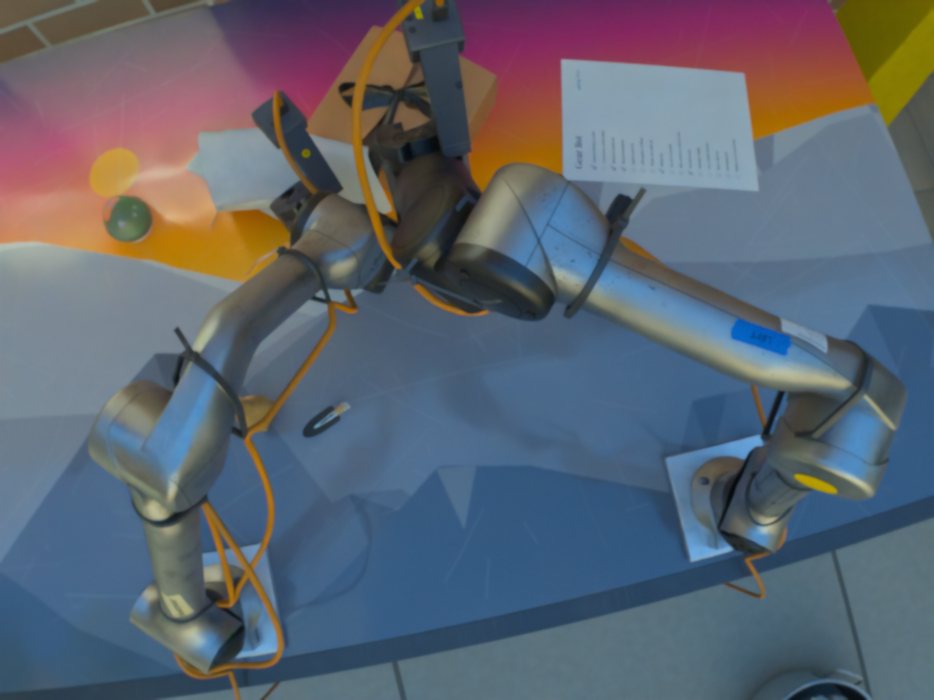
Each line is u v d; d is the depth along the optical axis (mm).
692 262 841
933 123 1792
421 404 797
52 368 804
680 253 844
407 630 737
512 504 771
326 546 758
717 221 855
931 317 827
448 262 325
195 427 364
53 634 727
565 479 778
